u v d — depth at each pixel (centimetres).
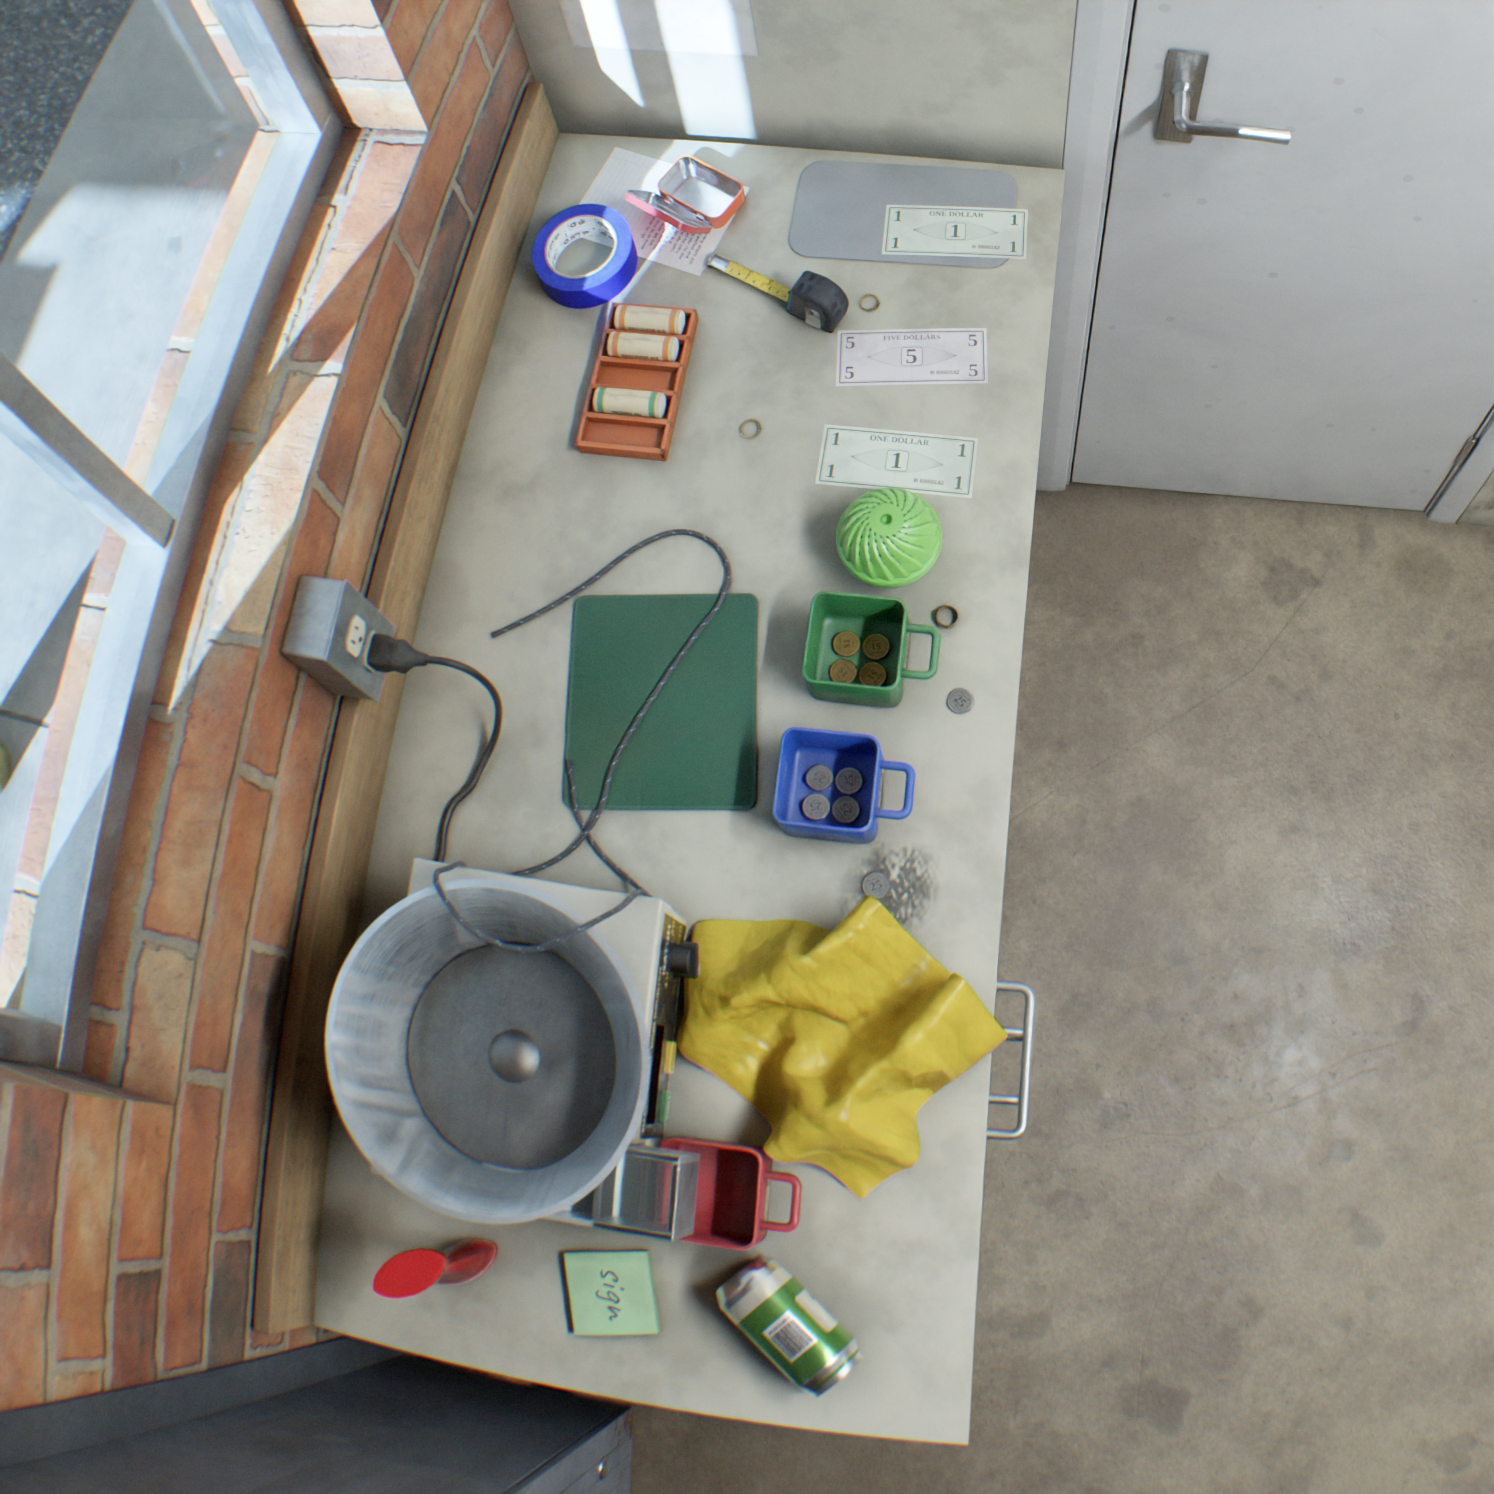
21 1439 51.7
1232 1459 167.6
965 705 128.7
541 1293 98.4
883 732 126.8
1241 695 225.4
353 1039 89.9
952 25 141.4
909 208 153.9
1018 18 140.3
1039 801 213.8
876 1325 101.4
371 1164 91.5
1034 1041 196.1
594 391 138.4
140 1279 71.0
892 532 127.2
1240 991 202.7
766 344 144.4
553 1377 94.8
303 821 105.2
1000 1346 173.4
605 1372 95.9
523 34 142.5
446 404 130.0
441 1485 76.7
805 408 141.5
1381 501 240.6
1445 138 156.0
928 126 156.0
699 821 120.7
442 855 115.2
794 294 142.0
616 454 136.2
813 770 123.4
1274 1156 191.0
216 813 91.4
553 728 122.9
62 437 82.3
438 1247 98.7
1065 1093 192.8
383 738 118.0
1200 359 201.7
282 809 101.5
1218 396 210.9
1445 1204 189.1
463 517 131.5
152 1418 67.0
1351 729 224.4
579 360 141.2
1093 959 202.9
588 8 139.1
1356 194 166.2
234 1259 84.8
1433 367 200.5
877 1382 98.9
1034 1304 177.0
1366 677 228.9
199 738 93.9
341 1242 97.1
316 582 104.6
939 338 146.8
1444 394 207.2
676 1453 159.0
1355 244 175.2
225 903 91.1
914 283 149.8
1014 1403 169.3
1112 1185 186.8
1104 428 221.5
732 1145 102.4
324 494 108.9
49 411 80.5
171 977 84.8
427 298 127.6
